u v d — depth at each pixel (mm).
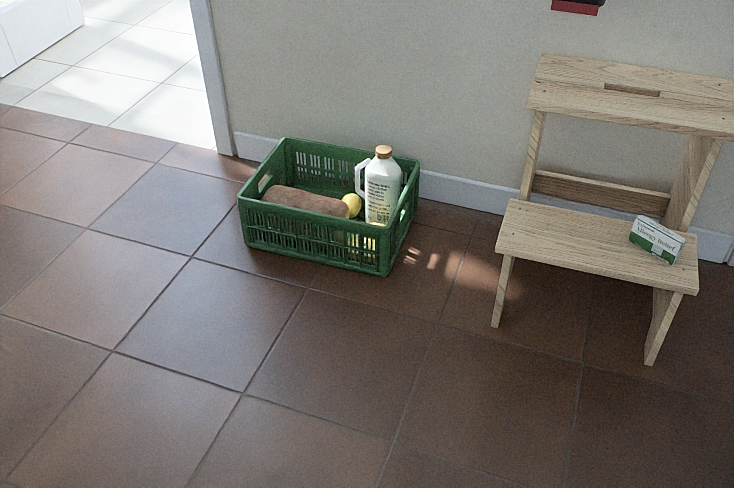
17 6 2437
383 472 1257
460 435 1316
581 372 1432
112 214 1844
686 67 1420
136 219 1827
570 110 1304
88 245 1747
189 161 2037
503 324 1534
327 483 1240
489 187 1785
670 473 1253
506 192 1775
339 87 1769
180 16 2863
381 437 1313
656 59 1432
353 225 1556
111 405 1372
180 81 2423
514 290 1616
